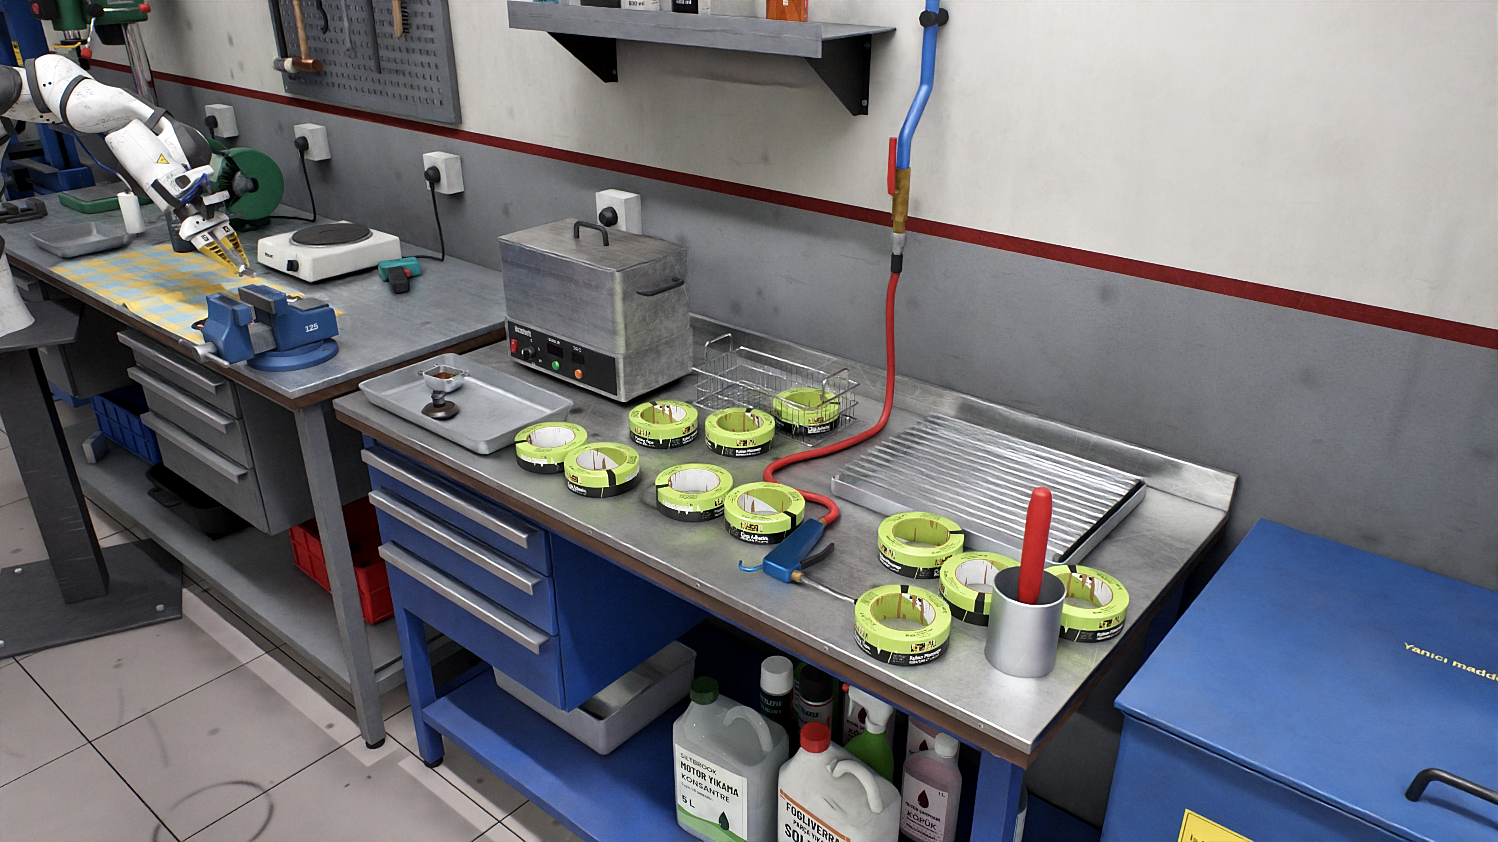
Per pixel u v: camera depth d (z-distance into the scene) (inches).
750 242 80.21
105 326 116.32
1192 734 43.82
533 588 69.91
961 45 63.93
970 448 69.51
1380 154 51.82
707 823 74.69
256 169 111.03
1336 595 52.62
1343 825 41.17
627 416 74.42
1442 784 41.25
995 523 61.01
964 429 68.75
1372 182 52.44
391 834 85.24
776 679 80.53
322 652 95.48
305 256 97.25
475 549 71.75
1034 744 45.52
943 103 65.99
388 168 108.69
